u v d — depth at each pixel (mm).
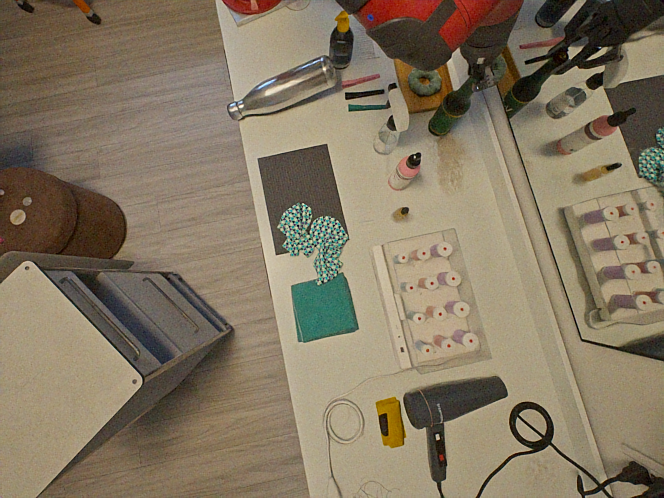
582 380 675
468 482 719
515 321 771
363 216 815
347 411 745
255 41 895
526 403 731
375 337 769
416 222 811
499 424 736
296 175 832
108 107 1804
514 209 752
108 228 1540
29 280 786
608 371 604
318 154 840
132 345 815
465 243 801
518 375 752
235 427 1539
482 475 720
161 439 1535
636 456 577
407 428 737
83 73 1838
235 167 1740
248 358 1587
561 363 705
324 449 733
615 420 613
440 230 807
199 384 1571
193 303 1518
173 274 1565
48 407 740
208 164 1745
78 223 1351
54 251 1288
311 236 804
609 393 613
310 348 767
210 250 1672
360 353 764
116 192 1727
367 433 737
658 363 506
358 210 817
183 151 1758
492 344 763
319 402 748
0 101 1818
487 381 713
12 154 1768
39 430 733
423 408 670
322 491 720
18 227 1243
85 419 735
